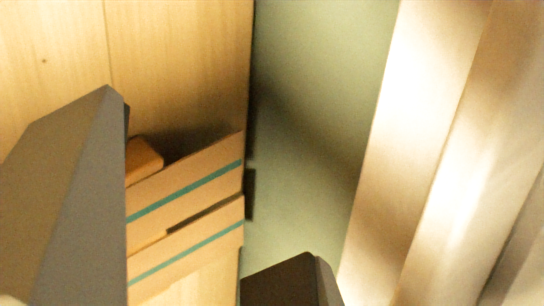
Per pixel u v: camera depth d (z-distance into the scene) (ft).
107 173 0.463
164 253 2.354
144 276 2.384
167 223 2.256
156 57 1.935
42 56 1.754
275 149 2.304
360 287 2.250
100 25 1.778
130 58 1.893
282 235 2.543
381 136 1.834
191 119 2.162
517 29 1.251
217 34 1.988
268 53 2.083
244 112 2.259
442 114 1.656
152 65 1.946
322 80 1.982
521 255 1.810
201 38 1.969
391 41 1.653
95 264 0.414
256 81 2.190
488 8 1.431
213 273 2.794
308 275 0.577
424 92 1.660
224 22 1.972
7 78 1.745
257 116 2.280
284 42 2.010
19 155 0.497
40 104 1.847
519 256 1.816
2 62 1.709
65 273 0.395
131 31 1.837
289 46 2.004
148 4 1.807
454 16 1.497
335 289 0.584
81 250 0.412
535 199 1.688
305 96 2.067
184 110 2.121
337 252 2.360
